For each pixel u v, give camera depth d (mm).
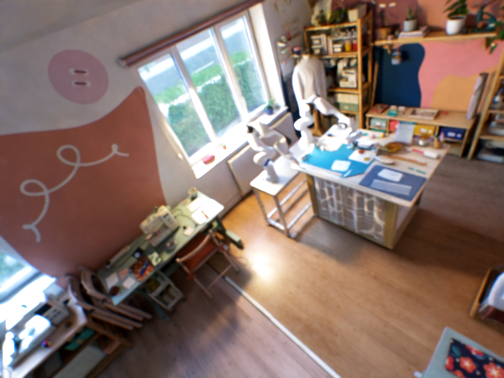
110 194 2633
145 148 2731
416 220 2887
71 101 2167
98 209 2599
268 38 3400
